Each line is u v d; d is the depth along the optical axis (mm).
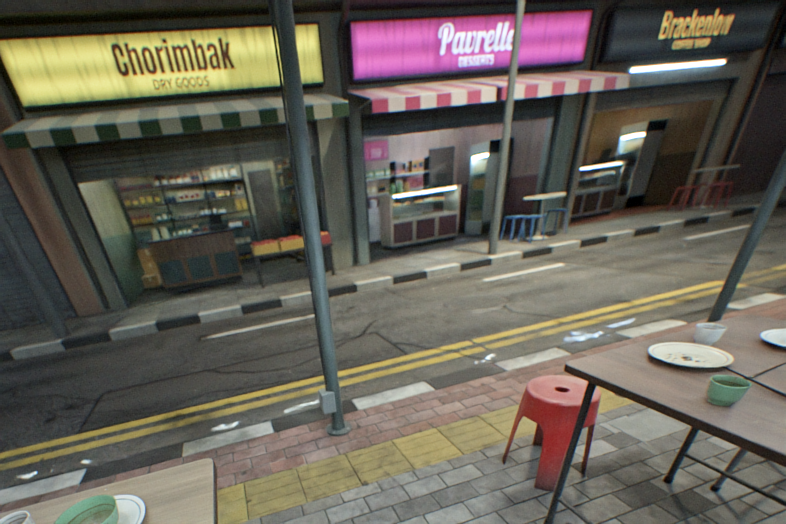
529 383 1589
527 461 1807
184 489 810
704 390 886
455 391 2499
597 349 2779
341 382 2843
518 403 2273
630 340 2846
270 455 2122
